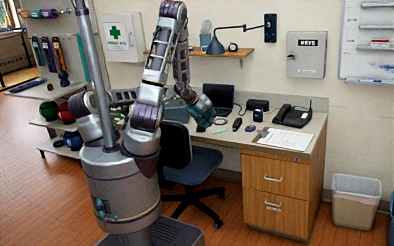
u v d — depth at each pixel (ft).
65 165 11.568
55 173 11.149
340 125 7.802
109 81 10.602
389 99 7.108
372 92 7.208
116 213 5.420
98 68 4.935
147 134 5.047
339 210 7.650
